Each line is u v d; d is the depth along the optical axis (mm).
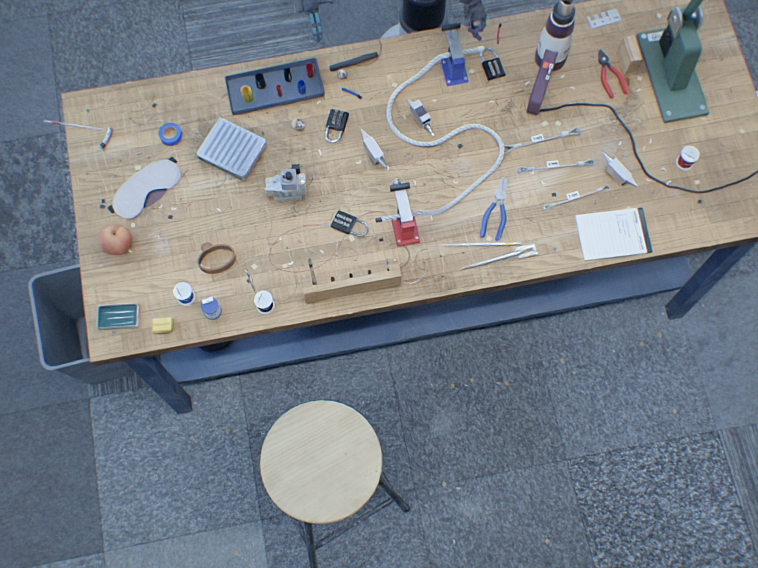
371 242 2477
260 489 3158
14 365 3304
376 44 2659
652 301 3334
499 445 3188
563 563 3069
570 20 2433
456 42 2551
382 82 2622
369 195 2518
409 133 2572
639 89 2600
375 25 3697
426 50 2650
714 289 3343
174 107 2609
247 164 2519
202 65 3656
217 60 3661
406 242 2467
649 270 3158
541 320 3319
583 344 3290
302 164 2550
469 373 3266
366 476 2550
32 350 3319
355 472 2554
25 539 3124
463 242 2473
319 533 3111
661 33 2636
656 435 3190
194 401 3249
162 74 3646
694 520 3103
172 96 2619
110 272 2465
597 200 2502
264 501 3146
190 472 3180
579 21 2669
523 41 2653
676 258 3169
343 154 2557
